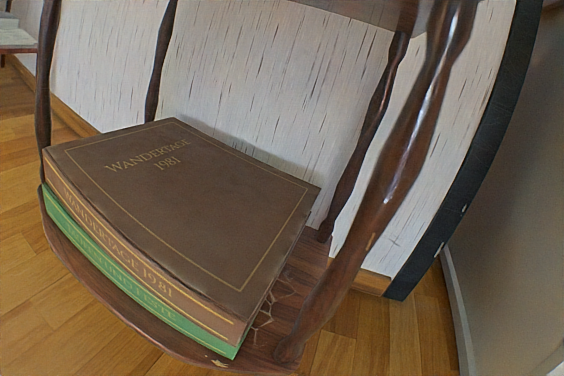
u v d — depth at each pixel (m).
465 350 0.267
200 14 0.466
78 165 0.225
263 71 0.446
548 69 0.426
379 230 0.138
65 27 0.598
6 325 0.092
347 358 0.279
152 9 0.495
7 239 0.214
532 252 0.286
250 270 0.194
